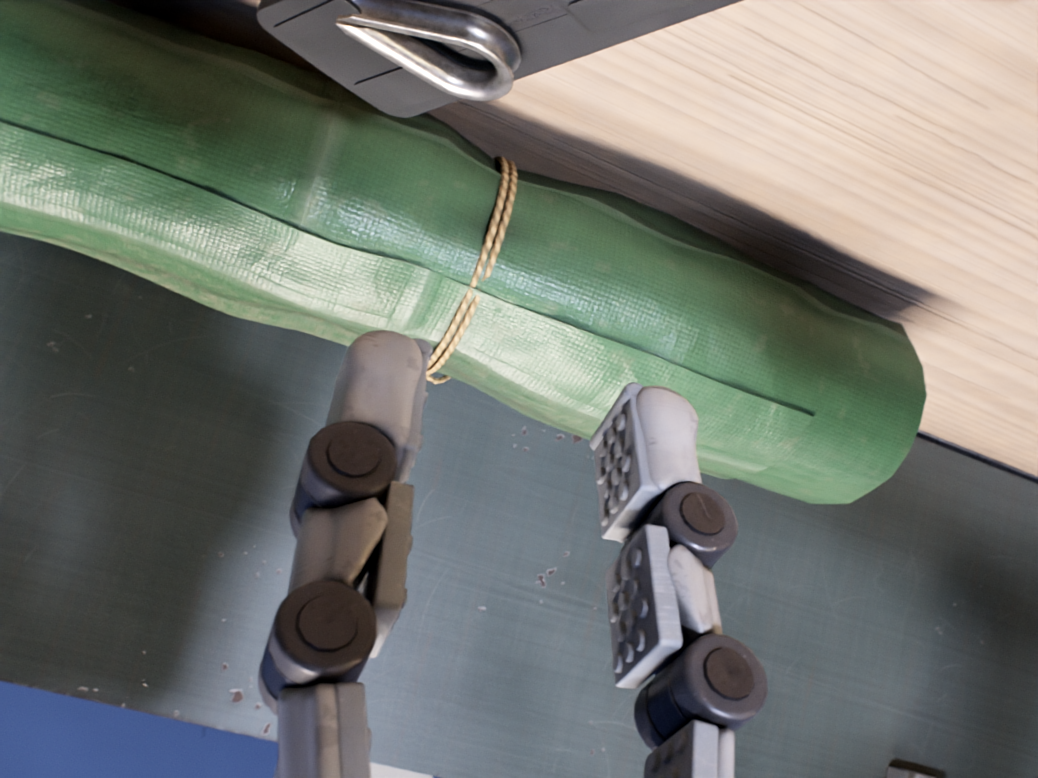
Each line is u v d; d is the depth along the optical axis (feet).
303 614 0.405
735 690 0.449
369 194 1.331
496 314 1.420
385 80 1.012
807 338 1.533
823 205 1.468
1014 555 2.439
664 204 1.597
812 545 2.232
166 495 1.758
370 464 0.459
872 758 2.213
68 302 1.743
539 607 1.980
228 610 1.770
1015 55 1.057
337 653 0.401
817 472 1.630
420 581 1.901
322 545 0.444
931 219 1.426
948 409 2.185
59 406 1.716
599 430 0.577
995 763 2.333
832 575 2.240
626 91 1.314
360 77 1.026
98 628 1.691
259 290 1.382
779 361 1.510
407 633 1.879
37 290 1.728
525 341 1.438
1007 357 1.828
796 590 2.201
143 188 1.295
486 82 0.922
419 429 0.487
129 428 1.751
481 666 1.921
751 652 0.466
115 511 1.725
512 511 1.987
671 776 0.437
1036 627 2.433
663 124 1.368
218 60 1.338
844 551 2.261
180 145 1.281
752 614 2.153
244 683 1.763
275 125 1.316
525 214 1.423
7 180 1.289
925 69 1.116
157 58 1.311
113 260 1.441
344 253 1.335
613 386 1.470
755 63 1.185
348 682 0.401
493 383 1.518
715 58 1.196
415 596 1.894
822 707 2.184
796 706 2.161
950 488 2.396
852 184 1.391
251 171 1.299
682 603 0.475
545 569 1.996
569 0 0.816
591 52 0.878
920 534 2.345
